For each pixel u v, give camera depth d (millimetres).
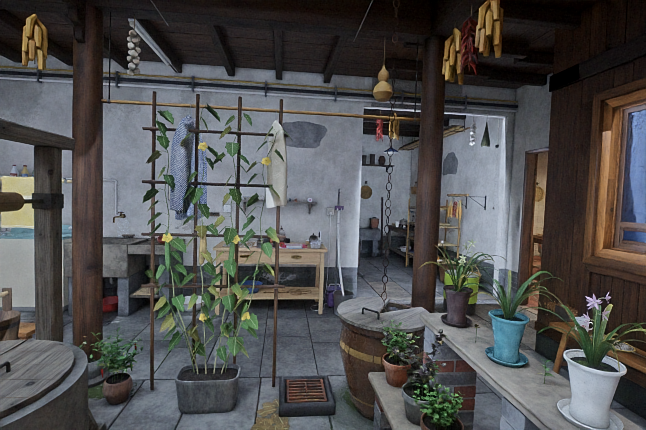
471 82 4467
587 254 2589
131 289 3726
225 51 3545
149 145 4150
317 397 2179
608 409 889
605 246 2499
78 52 2195
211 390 2068
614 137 2461
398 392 1595
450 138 6487
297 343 3138
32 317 3510
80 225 2246
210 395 2071
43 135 1596
